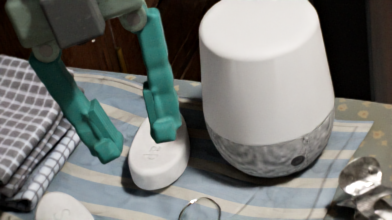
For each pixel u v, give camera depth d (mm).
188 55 2052
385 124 1024
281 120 925
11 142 991
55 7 689
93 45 1660
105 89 1126
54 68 744
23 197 991
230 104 926
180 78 2027
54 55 738
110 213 990
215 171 1010
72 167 1044
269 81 901
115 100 1110
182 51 2019
